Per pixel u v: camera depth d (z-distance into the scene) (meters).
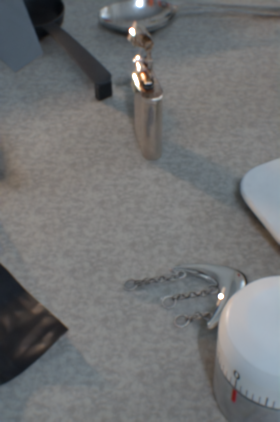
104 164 0.518
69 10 0.641
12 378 0.407
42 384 0.408
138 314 0.436
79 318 0.435
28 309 0.435
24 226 0.482
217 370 0.380
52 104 0.561
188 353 0.419
